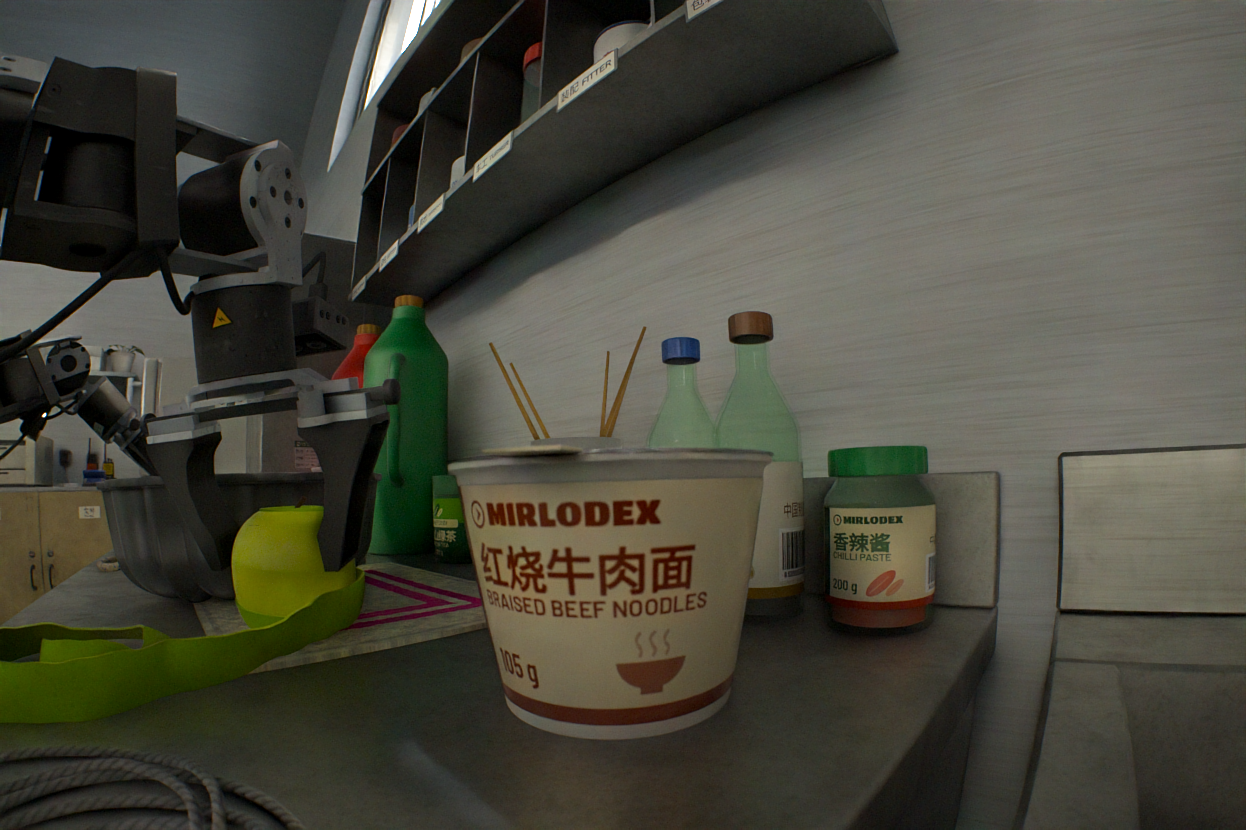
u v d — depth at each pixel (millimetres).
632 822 122
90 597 311
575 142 484
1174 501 216
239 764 130
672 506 165
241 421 1599
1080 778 107
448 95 638
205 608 310
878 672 218
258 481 315
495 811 126
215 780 107
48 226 116
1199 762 139
